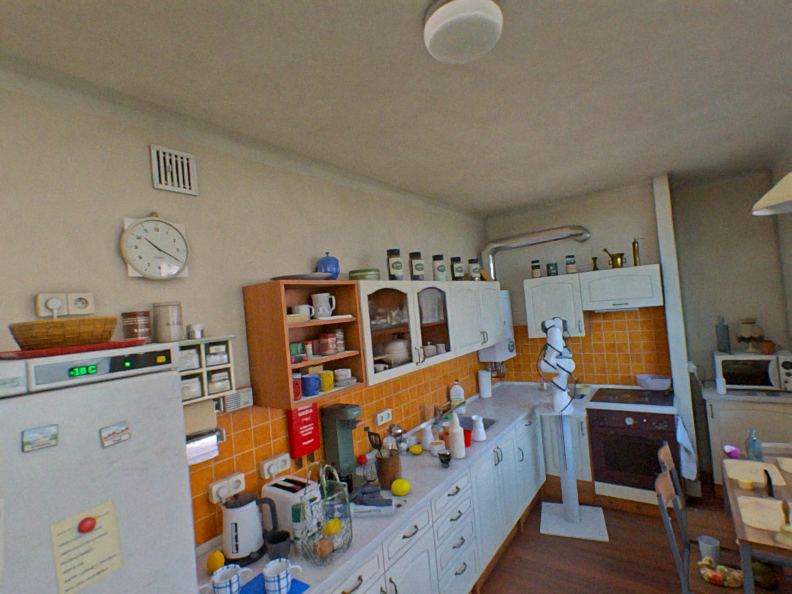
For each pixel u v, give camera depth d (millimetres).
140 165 1559
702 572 1783
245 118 1767
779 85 1917
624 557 2609
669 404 2985
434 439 2717
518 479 2963
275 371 1750
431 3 1194
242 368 1840
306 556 1508
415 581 1826
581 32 1391
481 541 2402
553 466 3453
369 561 1590
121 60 1319
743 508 1755
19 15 1100
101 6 1095
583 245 3769
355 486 2047
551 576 2496
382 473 2021
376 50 1386
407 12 1221
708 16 1368
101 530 813
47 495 751
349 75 1518
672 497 2028
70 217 1363
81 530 778
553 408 3040
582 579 2445
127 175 1518
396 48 1385
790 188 1139
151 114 1609
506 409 3292
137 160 1551
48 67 1320
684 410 3195
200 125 1769
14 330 890
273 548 1468
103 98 1475
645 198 3463
